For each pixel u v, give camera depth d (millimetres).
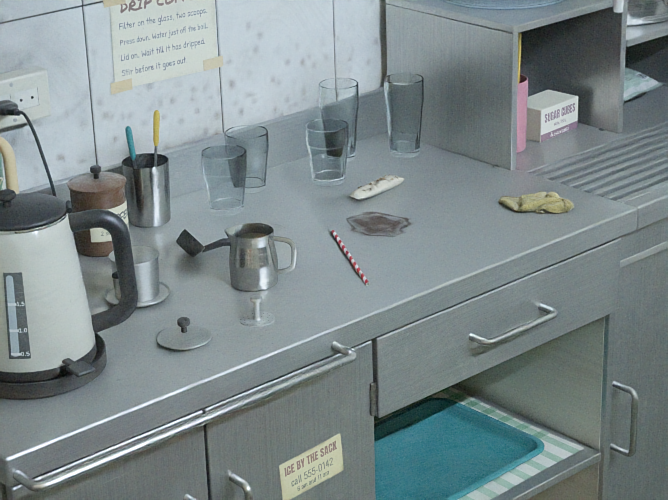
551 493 2825
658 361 2774
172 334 2109
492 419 2771
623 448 2730
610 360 2636
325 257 2370
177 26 2555
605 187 2611
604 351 2631
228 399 2062
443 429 2783
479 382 2891
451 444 2733
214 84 2639
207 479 2083
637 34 2830
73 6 2420
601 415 2677
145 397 1974
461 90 2733
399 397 2280
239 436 2091
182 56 2578
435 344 2300
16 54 2378
